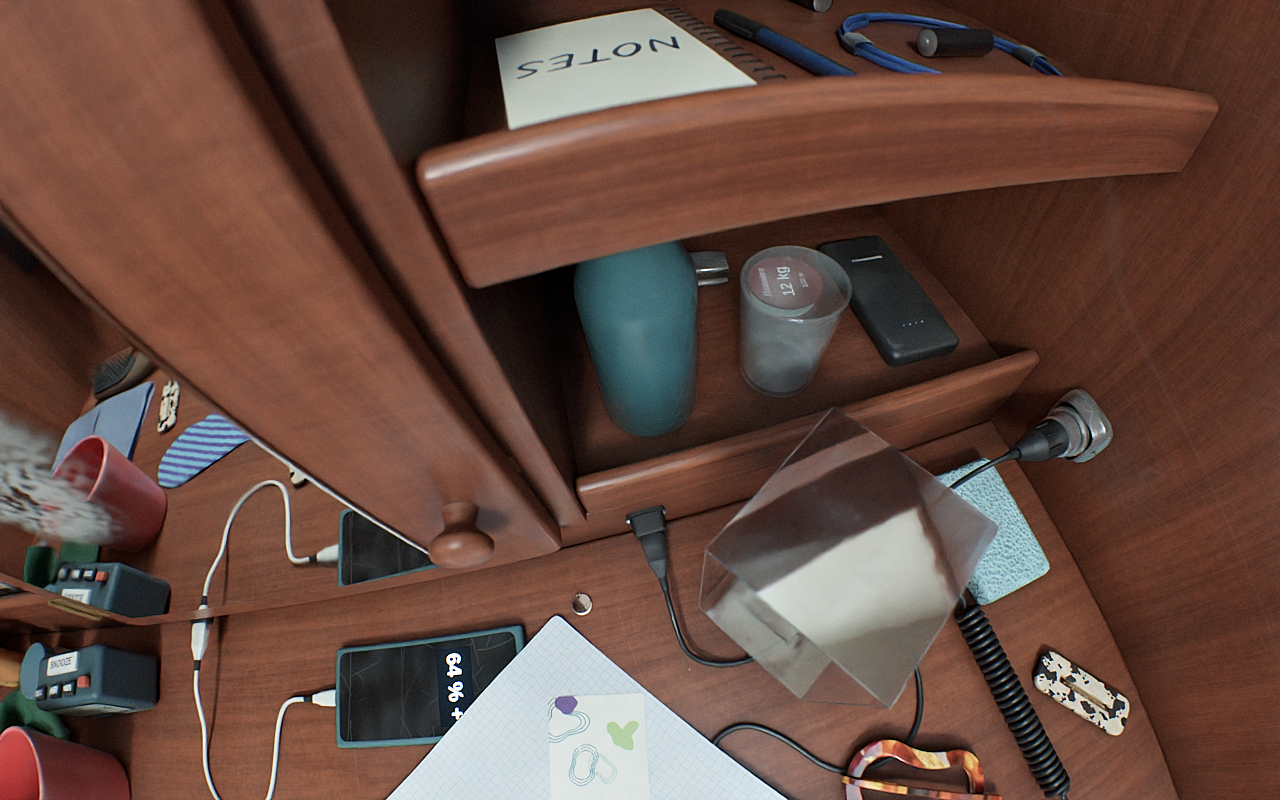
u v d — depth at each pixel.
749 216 0.142
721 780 0.243
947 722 0.248
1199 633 0.185
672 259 0.224
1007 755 0.228
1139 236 0.199
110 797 0.205
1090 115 0.128
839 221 0.451
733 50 0.179
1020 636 0.269
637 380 0.272
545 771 0.255
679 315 0.239
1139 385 0.222
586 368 0.372
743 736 0.261
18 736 0.176
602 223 0.132
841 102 0.115
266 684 0.290
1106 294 0.233
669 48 0.184
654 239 0.141
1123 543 0.246
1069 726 0.228
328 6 0.068
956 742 0.239
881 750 0.237
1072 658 0.253
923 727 0.249
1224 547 0.171
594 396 0.356
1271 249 0.126
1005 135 0.132
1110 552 0.258
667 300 0.229
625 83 0.163
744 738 0.261
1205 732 0.170
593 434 0.338
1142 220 0.195
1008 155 0.139
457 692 0.280
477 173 0.110
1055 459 0.302
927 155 0.135
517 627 0.304
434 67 0.151
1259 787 0.122
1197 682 0.182
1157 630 0.217
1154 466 0.218
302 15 0.067
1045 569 0.273
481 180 0.112
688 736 0.262
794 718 0.264
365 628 0.316
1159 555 0.217
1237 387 0.158
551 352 0.347
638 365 0.259
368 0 0.090
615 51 0.188
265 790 0.244
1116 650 0.248
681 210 0.135
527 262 0.137
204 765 0.247
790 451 0.302
